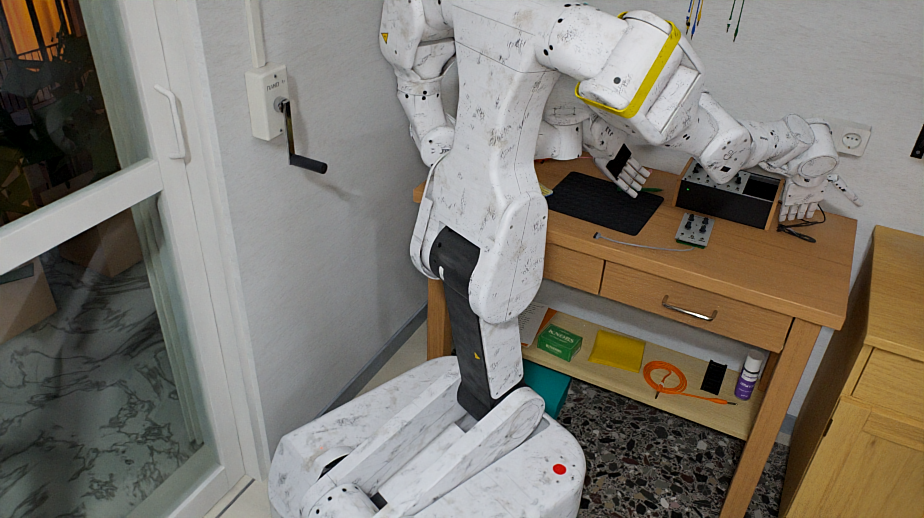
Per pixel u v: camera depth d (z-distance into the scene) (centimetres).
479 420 160.5
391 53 131.8
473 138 121.1
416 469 162.4
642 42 99.1
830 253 164.3
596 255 164.8
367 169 193.1
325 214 181.4
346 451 155.6
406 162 211.6
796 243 167.3
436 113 139.6
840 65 164.7
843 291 152.1
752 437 173.0
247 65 141.4
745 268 157.7
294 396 193.7
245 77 141.1
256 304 166.6
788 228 169.8
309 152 167.8
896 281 156.1
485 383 150.8
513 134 118.5
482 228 124.8
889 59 159.7
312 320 190.6
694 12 173.7
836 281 155.1
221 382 175.4
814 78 168.5
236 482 194.0
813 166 143.3
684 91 105.3
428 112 138.7
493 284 125.0
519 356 152.4
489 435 151.3
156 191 139.7
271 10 142.9
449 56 136.1
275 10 143.9
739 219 172.9
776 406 165.7
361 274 207.1
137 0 123.5
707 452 211.5
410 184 218.0
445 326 205.1
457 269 130.6
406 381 176.6
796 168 144.4
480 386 153.8
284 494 158.8
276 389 184.8
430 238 135.8
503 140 117.7
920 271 159.8
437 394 160.2
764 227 171.0
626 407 225.2
